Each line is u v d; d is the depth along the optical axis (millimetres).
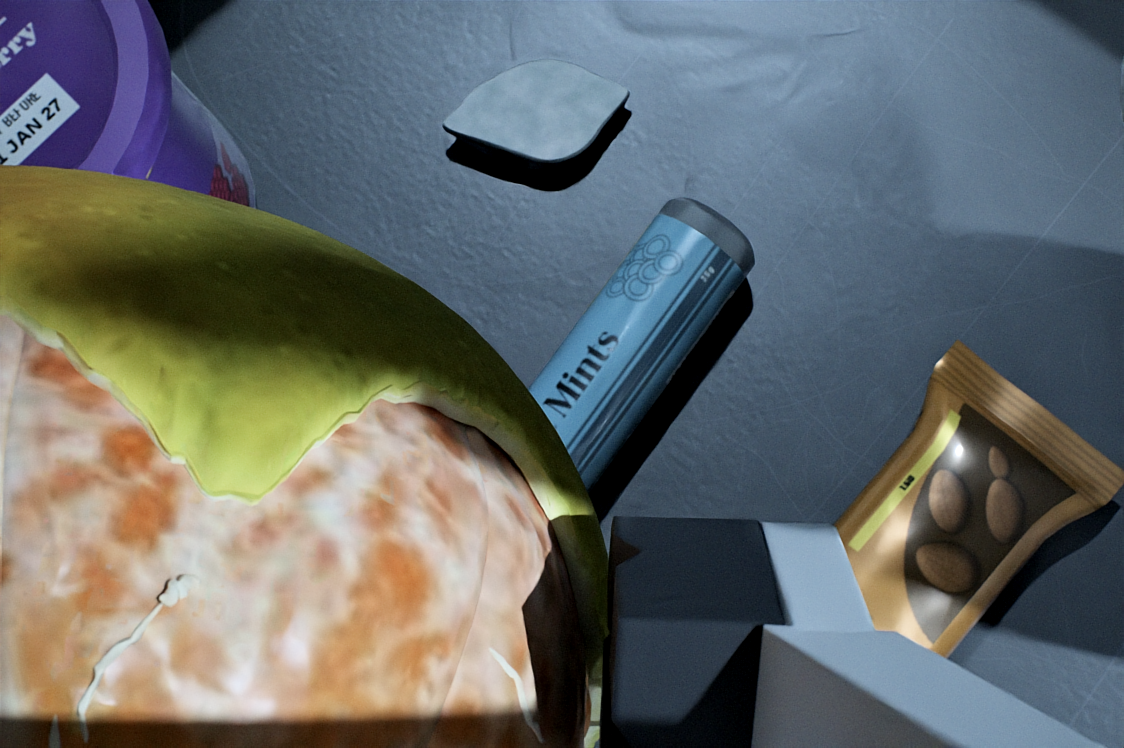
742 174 322
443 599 89
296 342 90
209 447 84
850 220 318
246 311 90
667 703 88
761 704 87
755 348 314
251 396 86
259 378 87
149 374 85
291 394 88
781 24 327
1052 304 311
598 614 107
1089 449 296
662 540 96
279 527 85
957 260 314
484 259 322
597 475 298
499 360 108
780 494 308
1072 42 321
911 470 292
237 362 87
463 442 98
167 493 83
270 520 85
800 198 320
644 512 309
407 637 87
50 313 86
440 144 328
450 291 322
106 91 254
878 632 85
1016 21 323
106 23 255
